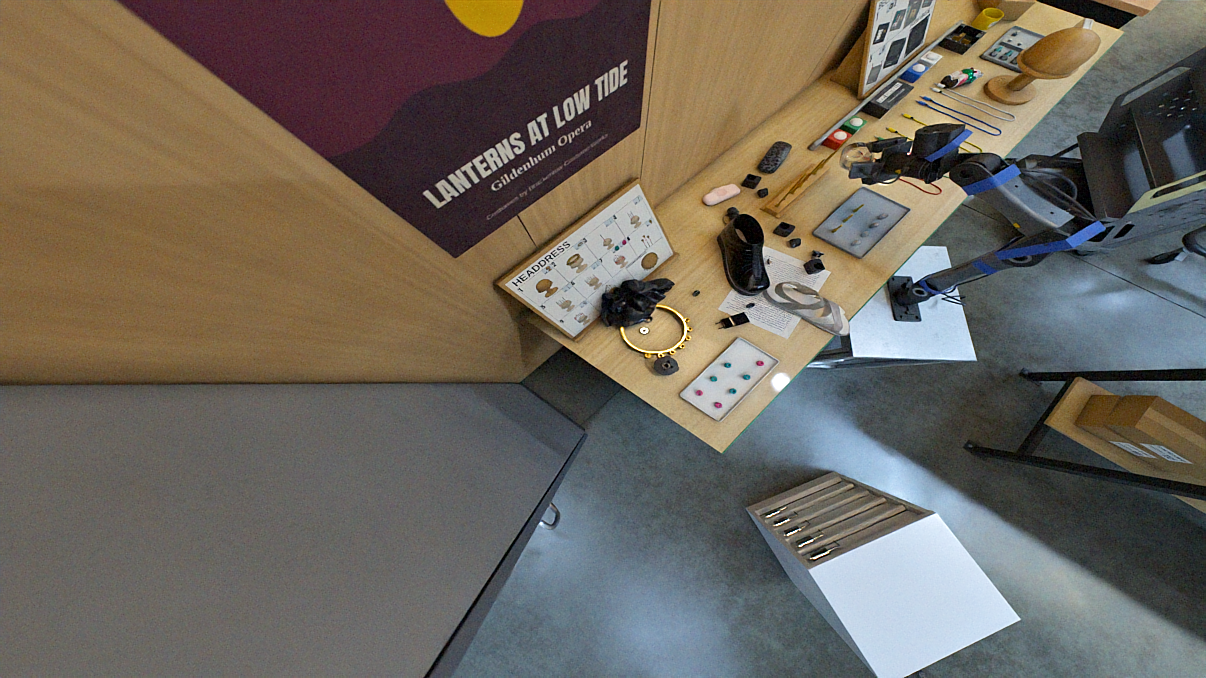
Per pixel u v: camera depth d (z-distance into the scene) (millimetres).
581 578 1499
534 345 1394
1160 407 1334
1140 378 1381
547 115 473
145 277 295
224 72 235
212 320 366
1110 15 1396
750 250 1022
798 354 953
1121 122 1700
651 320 967
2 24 171
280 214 331
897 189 1121
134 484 269
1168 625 1433
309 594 275
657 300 1000
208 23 214
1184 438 1298
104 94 208
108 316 298
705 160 1096
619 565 1514
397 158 369
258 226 326
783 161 1142
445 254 552
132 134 228
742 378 929
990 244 1997
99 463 267
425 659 284
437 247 526
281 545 296
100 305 288
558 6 364
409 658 278
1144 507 1569
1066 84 1259
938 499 1585
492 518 524
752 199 1113
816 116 1221
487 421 907
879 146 821
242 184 292
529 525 577
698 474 1626
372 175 364
